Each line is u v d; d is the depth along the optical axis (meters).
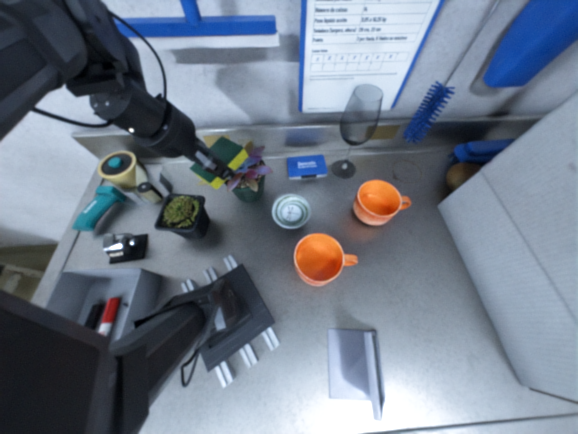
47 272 0.457
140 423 0.107
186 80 0.461
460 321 0.421
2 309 0.058
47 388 0.061
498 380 0.377
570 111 0.286
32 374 0.058
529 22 0.336
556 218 0.310
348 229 0.514
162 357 0.142
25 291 1.186
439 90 0.431
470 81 0.505
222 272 0.464
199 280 0.455
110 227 0.513
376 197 0.541
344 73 0.414
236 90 0.488
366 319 0.422
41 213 0.912
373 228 0.516
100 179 0.576
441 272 0.467
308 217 0.503
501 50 0.379
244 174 0.482
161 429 0.344
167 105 0.286
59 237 1.142
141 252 0.478
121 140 0.550
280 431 0.344
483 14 0.391
